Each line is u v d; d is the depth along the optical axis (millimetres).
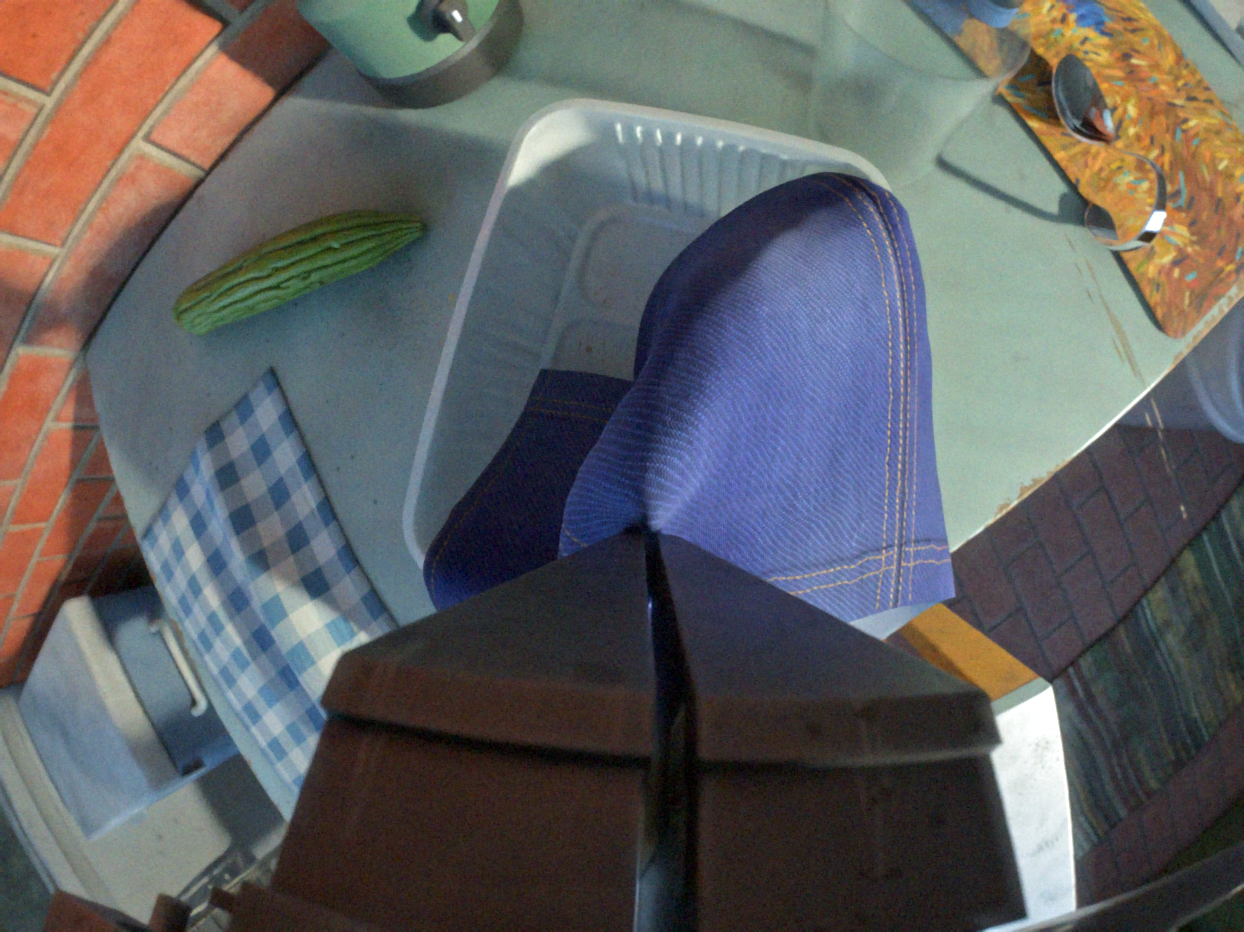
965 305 214
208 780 966
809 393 142
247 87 255
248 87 255
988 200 209
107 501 515
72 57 148
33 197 193
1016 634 982
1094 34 184
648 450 114
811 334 139
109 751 480
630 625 54
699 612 61
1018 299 209
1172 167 182
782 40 222
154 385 299
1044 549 969
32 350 279
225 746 610
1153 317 194
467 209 252
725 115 229
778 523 151
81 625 492
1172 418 706
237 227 282
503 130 248
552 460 227
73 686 490
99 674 483
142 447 303
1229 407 537
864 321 152
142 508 305
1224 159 172
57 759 528
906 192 216
